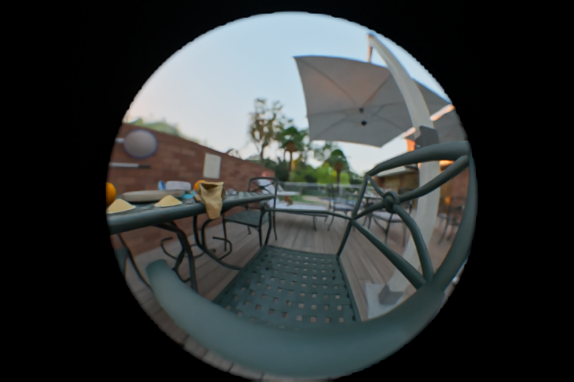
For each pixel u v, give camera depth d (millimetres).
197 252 781
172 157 724
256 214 1205
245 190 2465
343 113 1636
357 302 417
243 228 1664
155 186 561
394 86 530
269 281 305
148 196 127
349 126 2140
